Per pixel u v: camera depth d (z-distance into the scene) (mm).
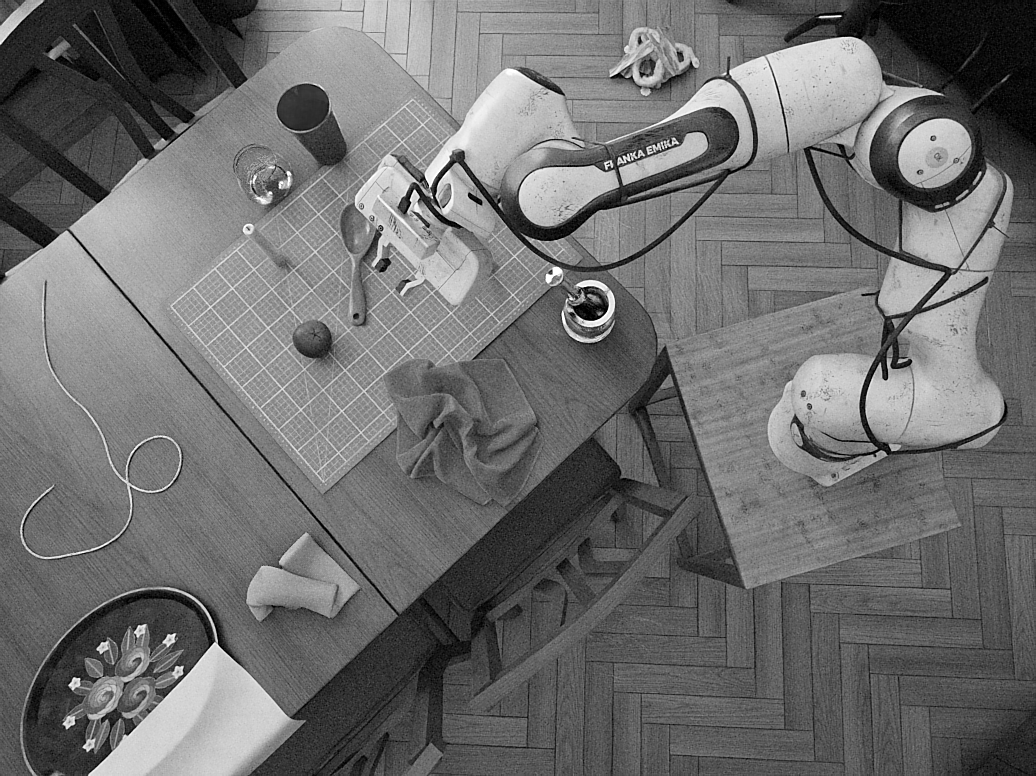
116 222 1392
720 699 1906
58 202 2223
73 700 1238
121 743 1222
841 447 1096
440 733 1128
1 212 1419
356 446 1297
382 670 1493
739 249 2120
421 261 978
